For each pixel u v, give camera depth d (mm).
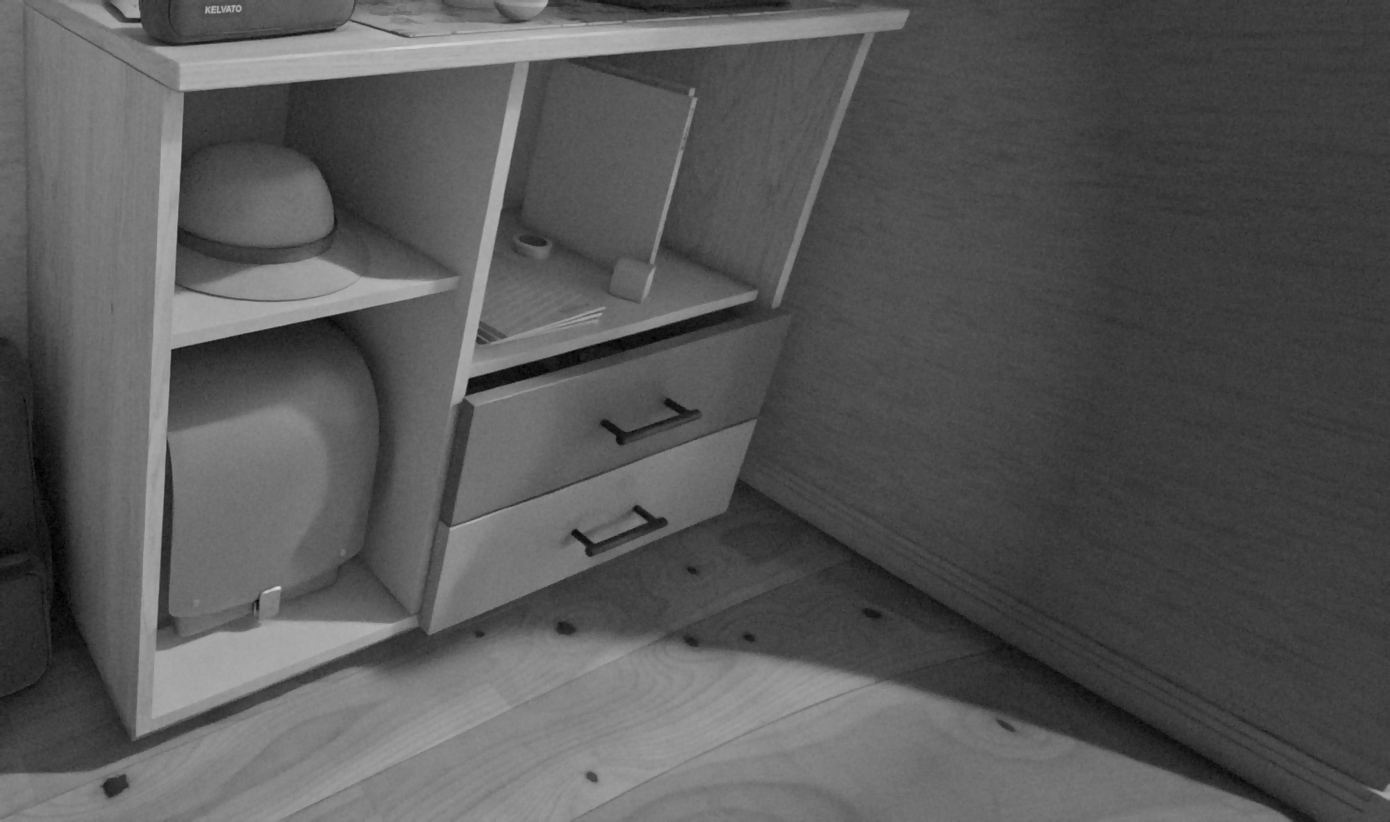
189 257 865
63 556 1063
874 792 965
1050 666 1144
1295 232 974
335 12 735
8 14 949
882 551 1232
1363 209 956
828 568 1223
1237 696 1072
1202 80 988
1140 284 1027
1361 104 950
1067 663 1134
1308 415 993
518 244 1213
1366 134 950
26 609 919
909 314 1165
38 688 997
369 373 979
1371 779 1048
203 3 666
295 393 939
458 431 935
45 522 1020
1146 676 1099
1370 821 1054
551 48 773
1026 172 1065
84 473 945
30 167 999
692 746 970
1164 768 1071
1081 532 1097
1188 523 1050
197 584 932
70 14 816
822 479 1283
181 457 877
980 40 1081
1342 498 997
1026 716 1080
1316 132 961
